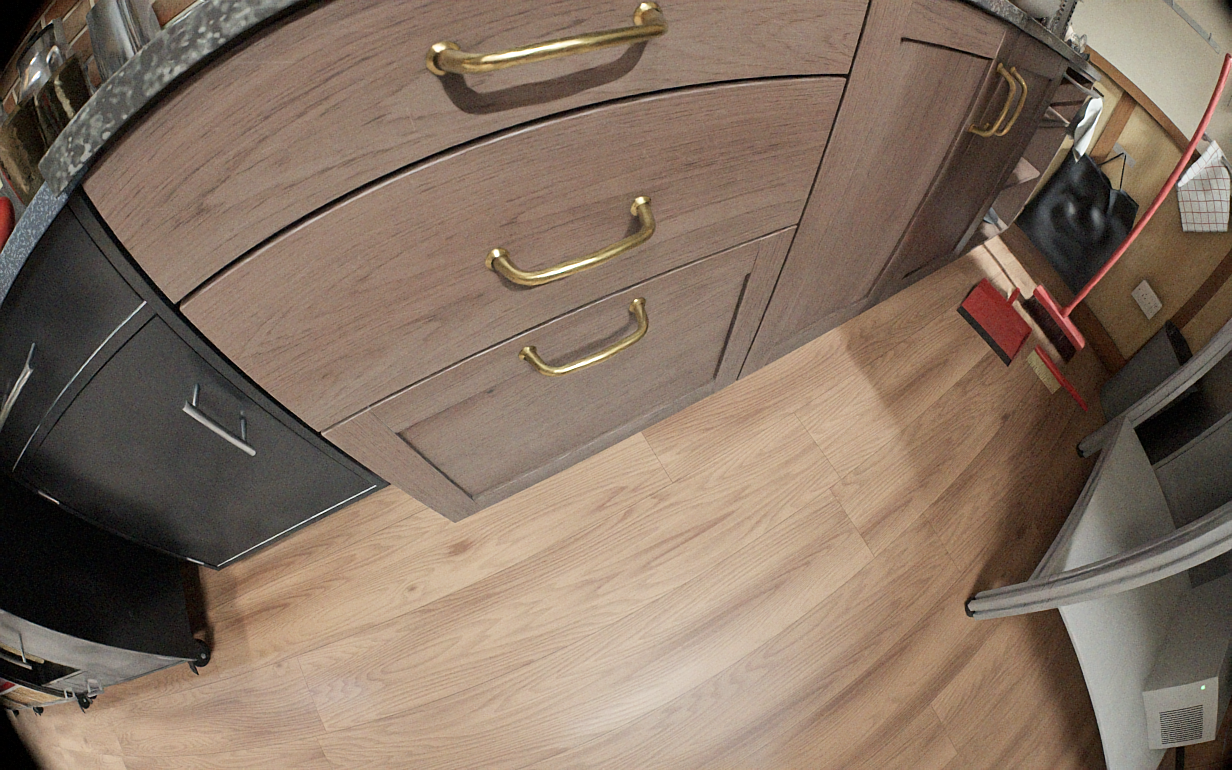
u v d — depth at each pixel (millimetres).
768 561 778
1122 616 432
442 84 194
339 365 314
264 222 190
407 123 202
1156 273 693
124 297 211
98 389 229
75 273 147
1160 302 698
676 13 217
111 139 83
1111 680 366
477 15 169
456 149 238
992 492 829
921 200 642
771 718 630
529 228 318
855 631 703
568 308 421
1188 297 576
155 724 403
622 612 733
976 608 663
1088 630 441
